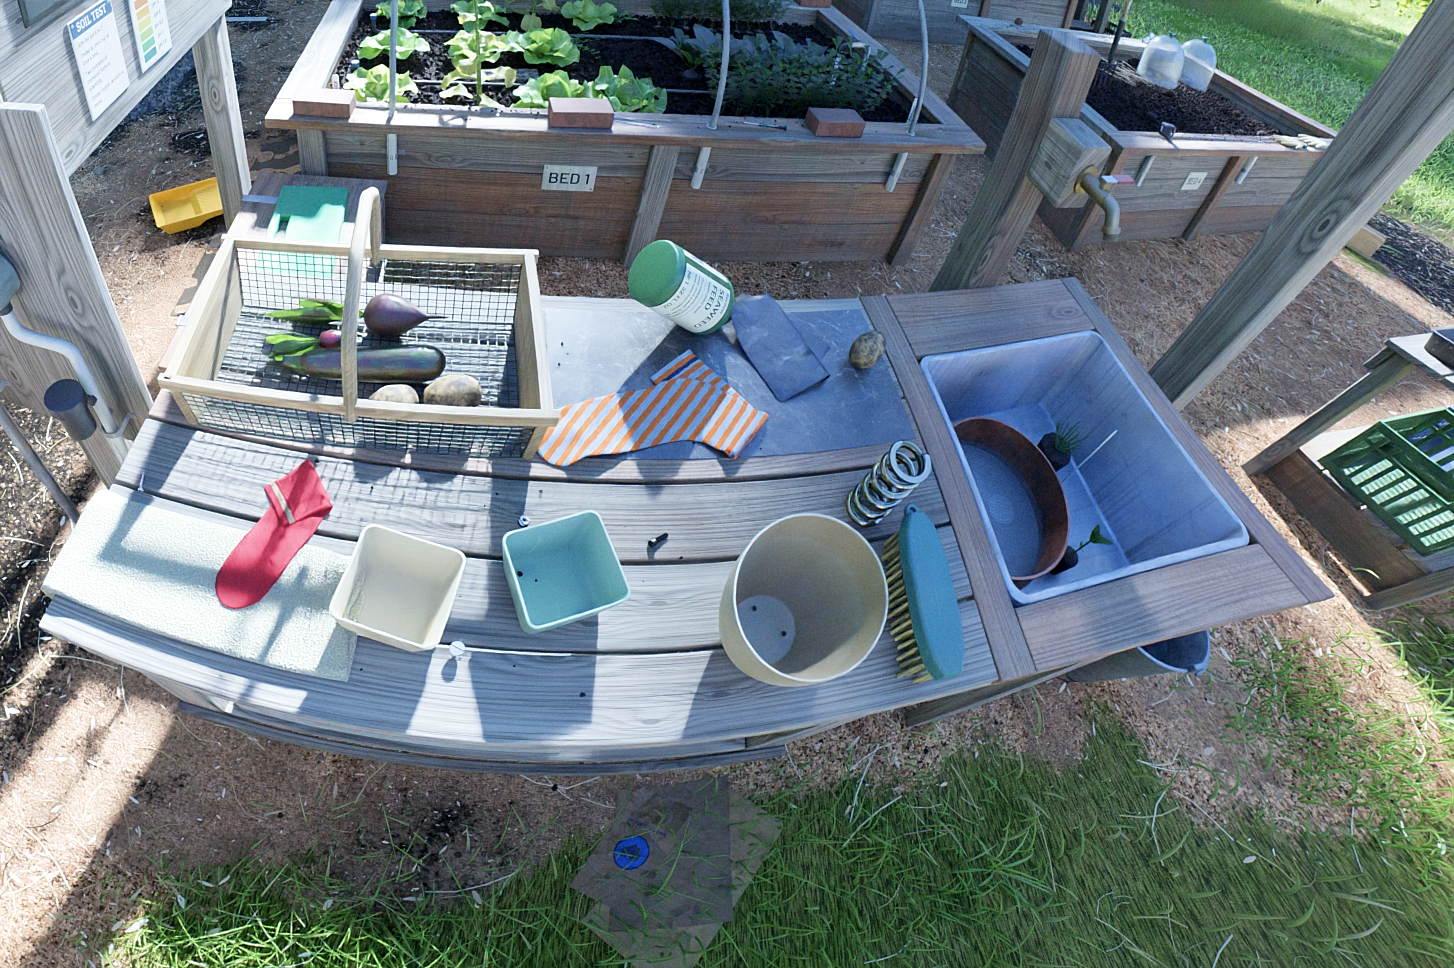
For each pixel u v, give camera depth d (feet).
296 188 6.252
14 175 2.328
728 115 5.998
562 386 2.388
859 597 1.020
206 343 2.580
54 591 1.759
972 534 1.075
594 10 8.402
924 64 4.360
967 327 1.879
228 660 1.566
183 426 2.508
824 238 5.590
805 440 1.803
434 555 1.705
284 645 1.579
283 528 2.003
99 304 2.584
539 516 1.891
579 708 1.223
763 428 1.928
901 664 0.846
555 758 1.954
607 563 1.539
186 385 2.203
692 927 1.023
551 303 2.828
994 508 1.388
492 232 6.883
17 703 3.031
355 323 1.933
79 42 3.673
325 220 5.747
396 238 7.316
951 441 1.455
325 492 2.109
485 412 1.931
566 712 1.223
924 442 1.528
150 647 1.613
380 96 7.037
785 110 5.958
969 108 6.848
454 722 1.283
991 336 1.759
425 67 8.029
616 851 1.642
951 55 9.272
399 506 2.038
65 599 1.772
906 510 1.220
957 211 5.603
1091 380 1.320
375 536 1.792
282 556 1.879
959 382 1.827
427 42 8.672
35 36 3.280
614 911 1.281
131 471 2.282
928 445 1.504
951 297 2.077
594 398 2.281
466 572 1.756
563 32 7.655
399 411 1.999
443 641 1.548
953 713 1.235
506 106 6.891
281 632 1.625
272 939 1.472
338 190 6.140
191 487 2.203
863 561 1.079
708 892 1.175
